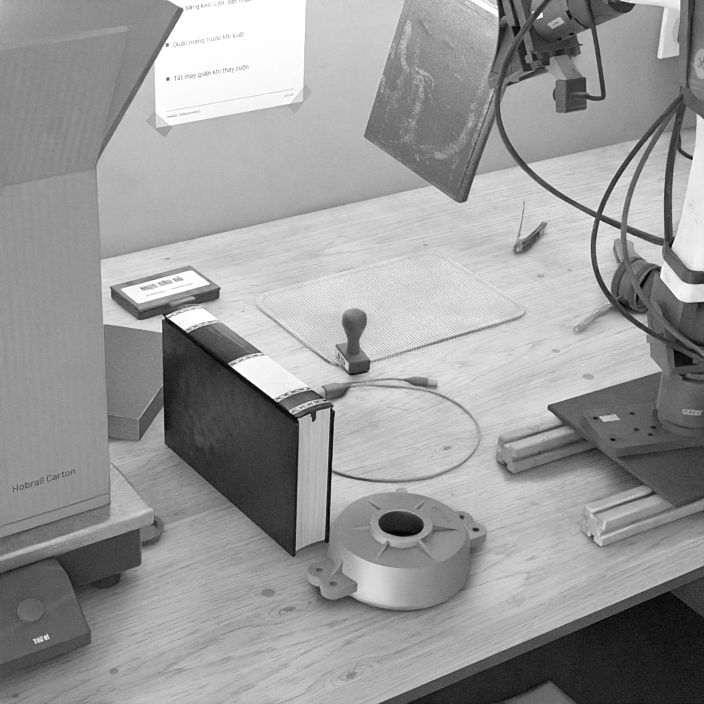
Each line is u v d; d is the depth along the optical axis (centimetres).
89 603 129.3
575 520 143.0
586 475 149.8
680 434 148.2
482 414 159.0
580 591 134.7
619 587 137.8
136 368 159.2
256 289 182.0
